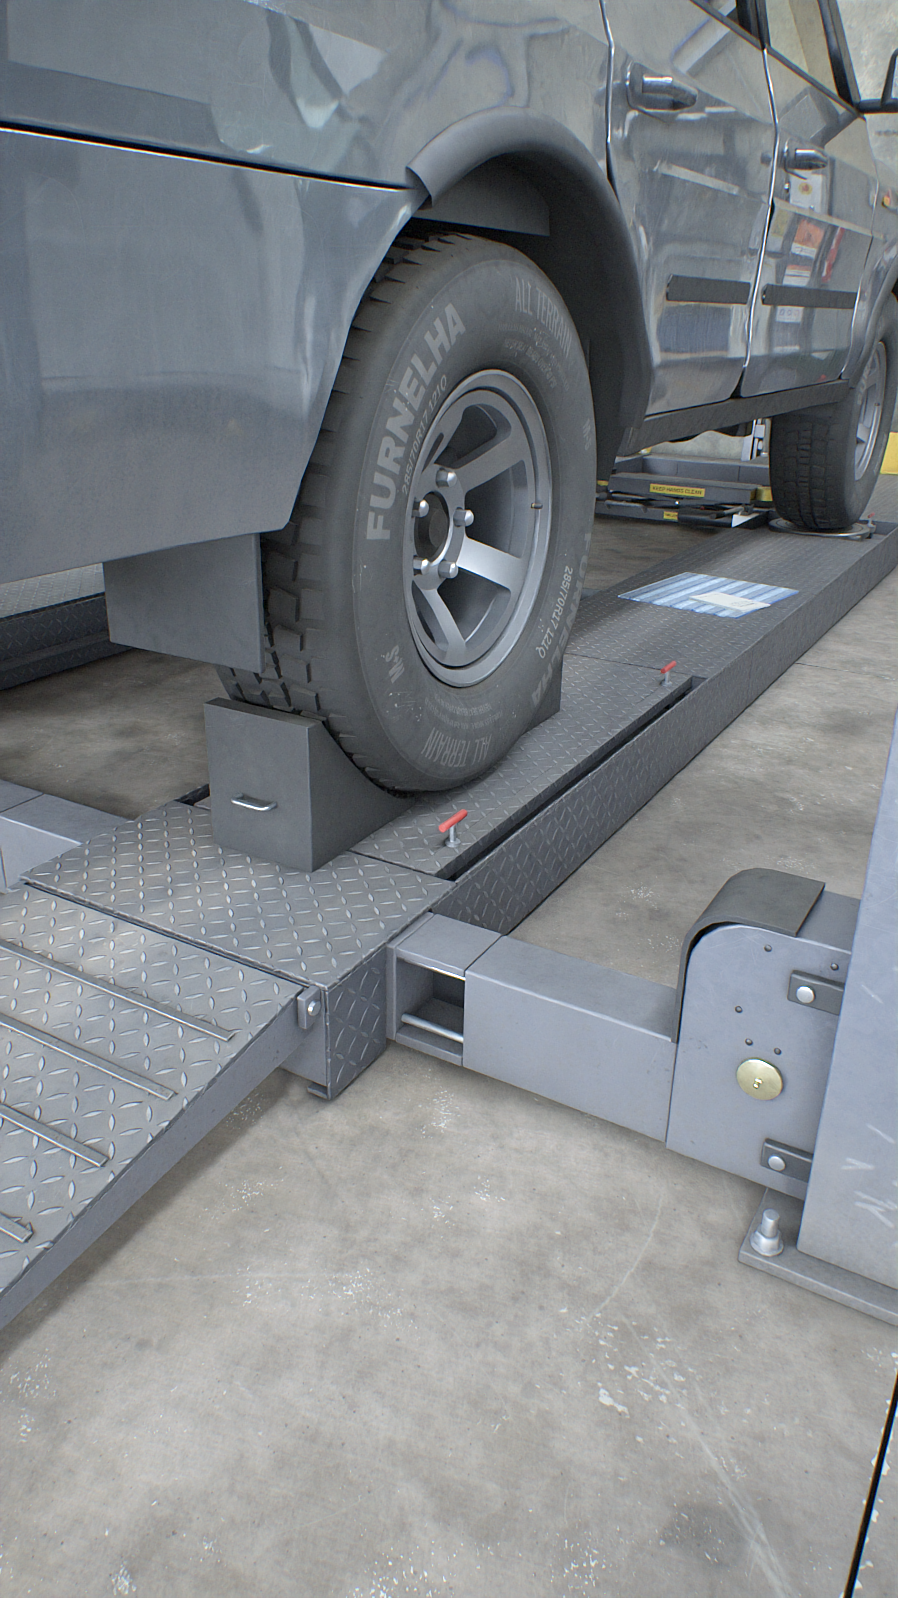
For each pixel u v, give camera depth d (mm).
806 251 2717
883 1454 977
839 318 3191
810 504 3906
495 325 1529
